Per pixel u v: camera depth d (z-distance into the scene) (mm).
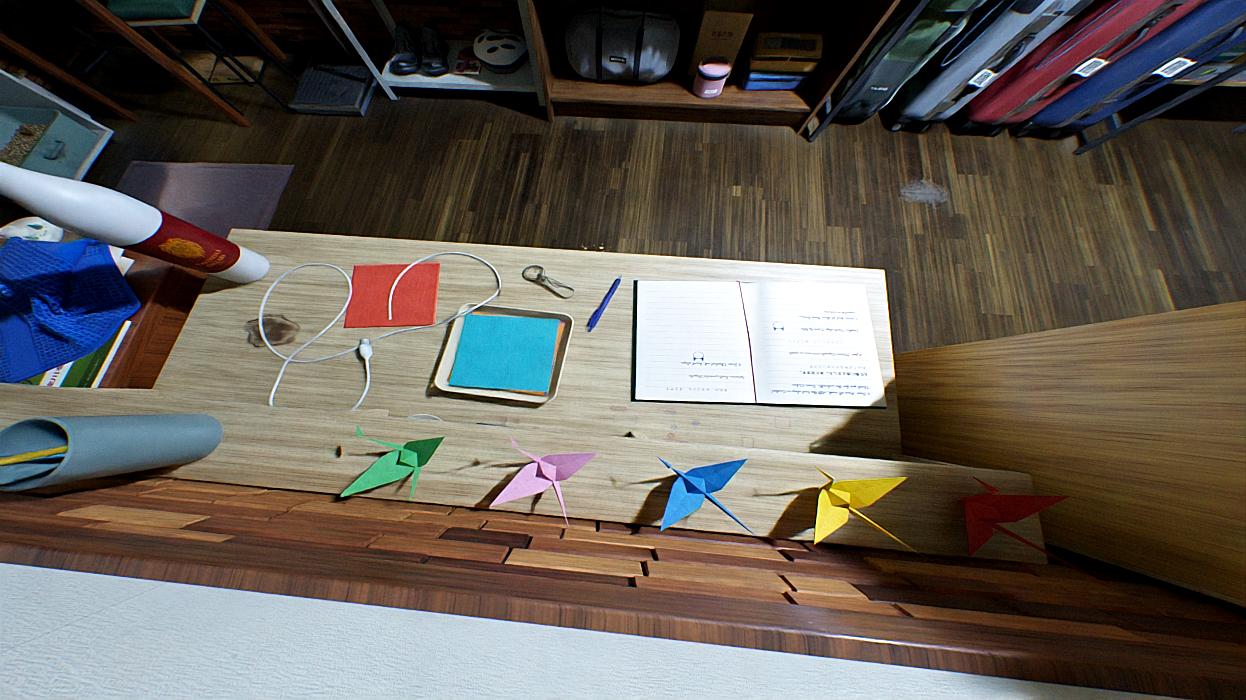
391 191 1444
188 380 475
